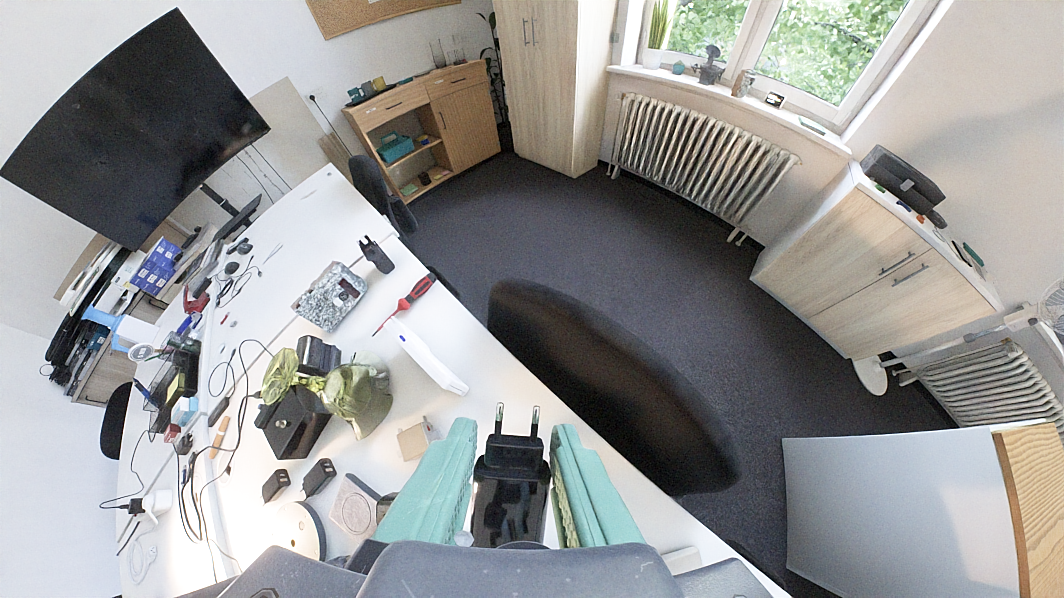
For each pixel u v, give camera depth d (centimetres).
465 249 149.8
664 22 79.8
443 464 6.6
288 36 64.0
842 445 50.0
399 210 144.9
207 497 24.0
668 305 117.3
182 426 29.6
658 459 28.4
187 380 36.4
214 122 53.8
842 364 87.9
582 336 28.6
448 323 39.8
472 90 142.7
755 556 59.1
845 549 35.7
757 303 112.3
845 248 64.1
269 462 29.5
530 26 95.4
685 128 106.9
